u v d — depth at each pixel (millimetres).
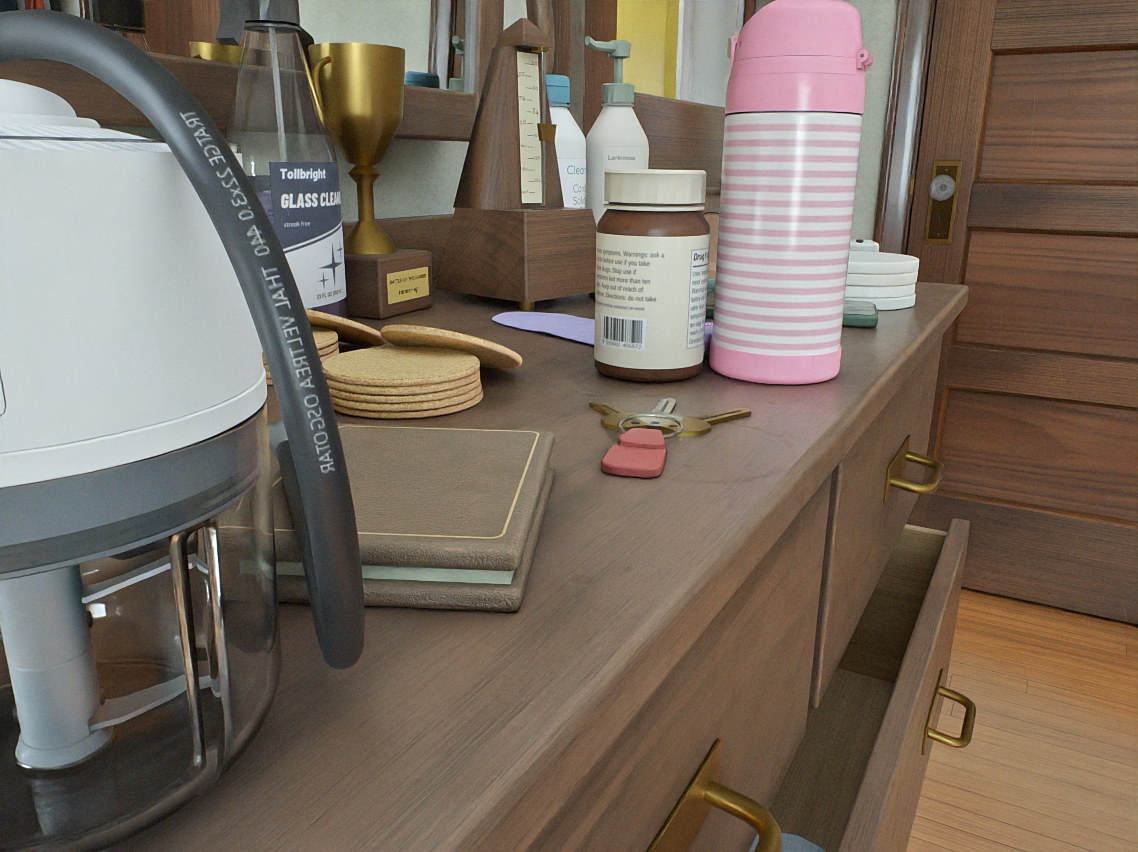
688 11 1883
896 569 930
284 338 119
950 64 1848
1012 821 1364
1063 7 1731
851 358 533
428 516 239
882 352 551
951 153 1888
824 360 465
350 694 192
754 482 323
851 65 427
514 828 167
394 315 652
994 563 2054
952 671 1767
